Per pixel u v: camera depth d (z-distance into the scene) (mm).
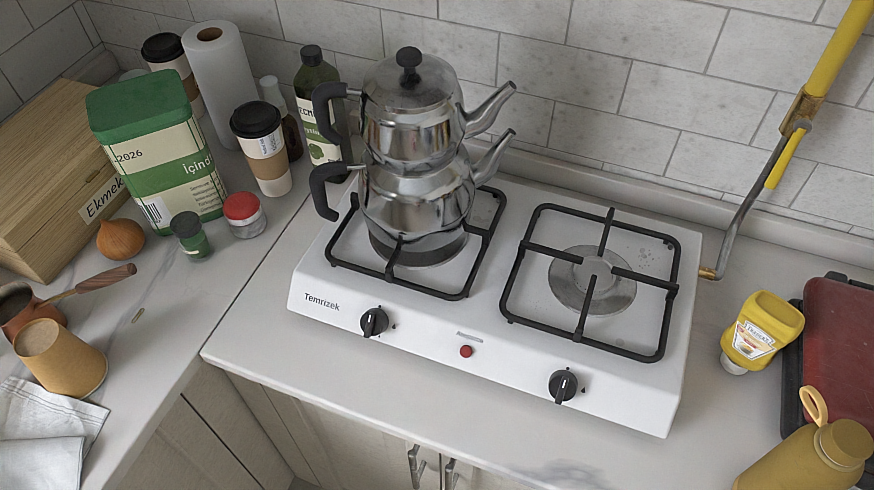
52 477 733
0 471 710
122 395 815
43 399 796
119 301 914
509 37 891
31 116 1008
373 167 760
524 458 755
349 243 885
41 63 1141
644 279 790
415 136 671
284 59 1101
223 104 1036
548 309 808
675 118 889
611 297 815
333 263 848
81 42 1213
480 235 851
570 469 745
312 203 1038
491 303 815
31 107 1024
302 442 1193
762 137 857
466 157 781
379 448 1022
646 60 836
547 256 865
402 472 1104
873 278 922
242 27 1078
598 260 841
